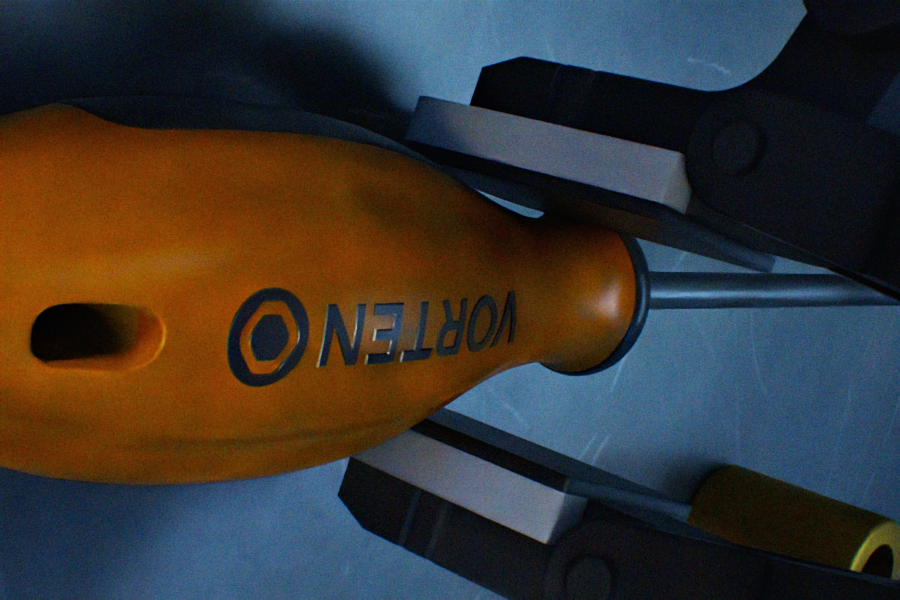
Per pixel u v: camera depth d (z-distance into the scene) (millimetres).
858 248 135
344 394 140
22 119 126
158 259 123
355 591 199
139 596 171
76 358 123
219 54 162
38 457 127
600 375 229
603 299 177
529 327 165
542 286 167
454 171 173
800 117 142
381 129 183
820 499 253
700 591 138
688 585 139
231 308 128
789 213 140
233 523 180
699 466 258
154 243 123
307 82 172
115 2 150
